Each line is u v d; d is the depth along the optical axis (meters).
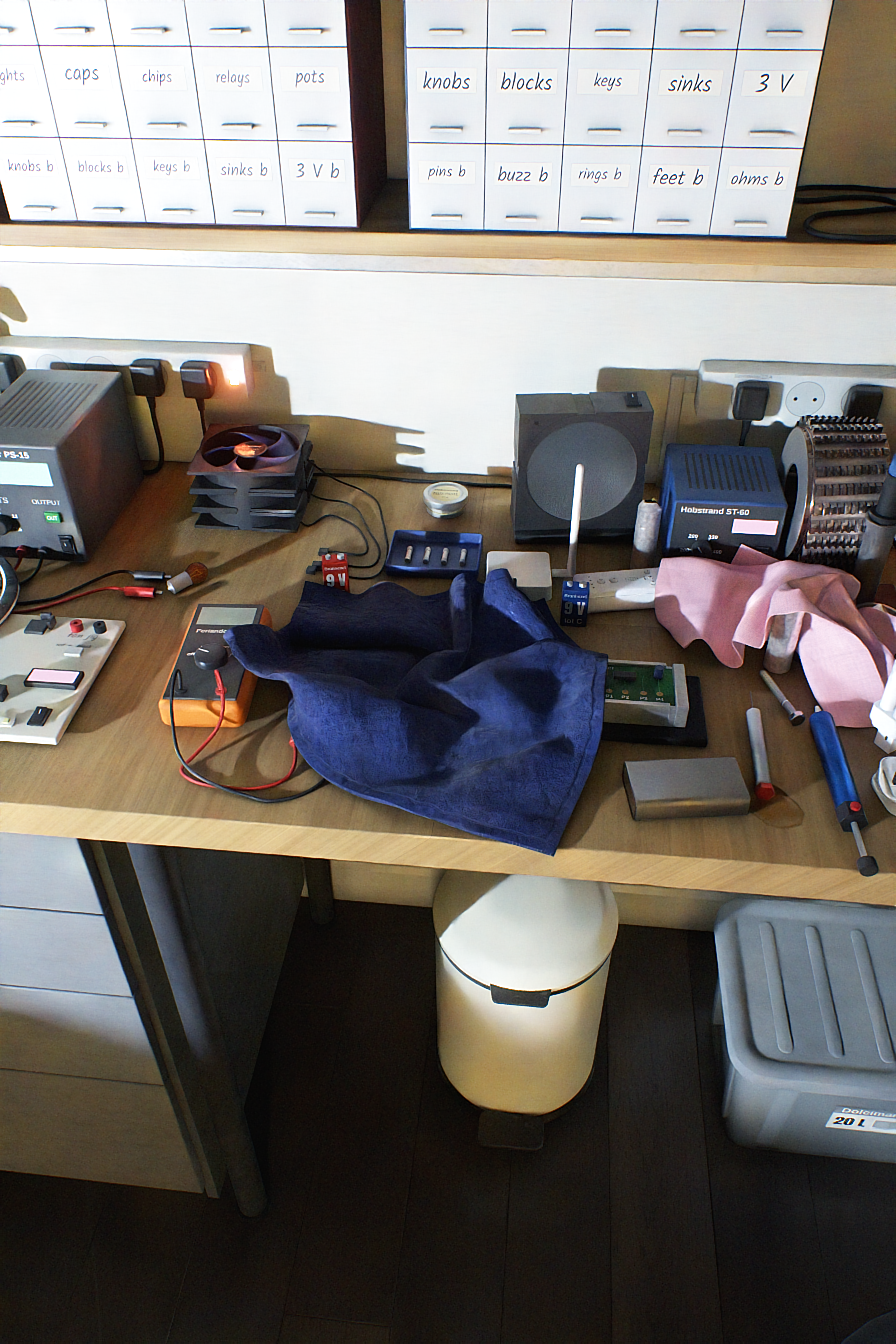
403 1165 1.462
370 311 1.154
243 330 1.185
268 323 1.176
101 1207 1.421
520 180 0.882
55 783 0.860
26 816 0.850
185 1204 1.423
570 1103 1.507
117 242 0.946
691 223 0.888
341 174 0.895
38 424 1.064
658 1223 1.397
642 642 1.001
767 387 1.104
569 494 1.116
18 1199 1.431
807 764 0.868
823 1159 1.462
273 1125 1.509
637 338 1.139
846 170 1.009
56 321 1.204
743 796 0.810
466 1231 1.392
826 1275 1.345
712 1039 1.609
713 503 1.037
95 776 0.866
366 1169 1.458
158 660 0.987
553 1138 1.490
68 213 0.944
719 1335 1.292
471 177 0.885
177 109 0.877
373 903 1.821
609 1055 1.590
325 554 1.125
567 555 1.123
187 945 1.011
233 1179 1.330
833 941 1.458
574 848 0.799
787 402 1.129
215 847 0.848
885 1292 1.328
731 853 0.793
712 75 0.816
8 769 0.873
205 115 0.878
